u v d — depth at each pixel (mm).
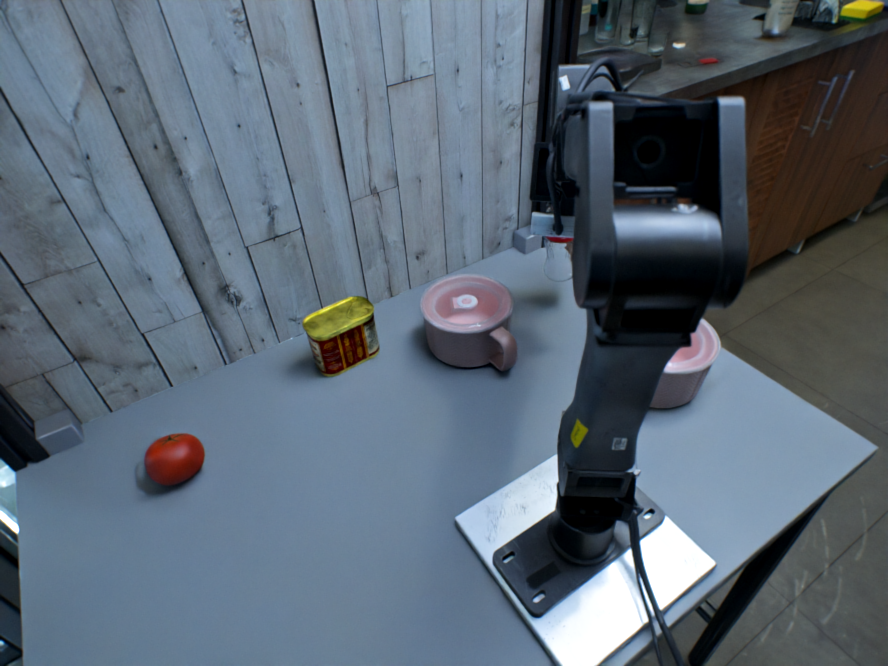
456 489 661
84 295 674
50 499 676
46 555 622
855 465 665
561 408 748
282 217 760
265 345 860
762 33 1512
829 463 669
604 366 377
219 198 699
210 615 565
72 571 607
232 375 823
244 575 594
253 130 677
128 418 768
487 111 852
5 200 582
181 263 718
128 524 646
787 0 1430
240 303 796
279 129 694
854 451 680
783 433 704
